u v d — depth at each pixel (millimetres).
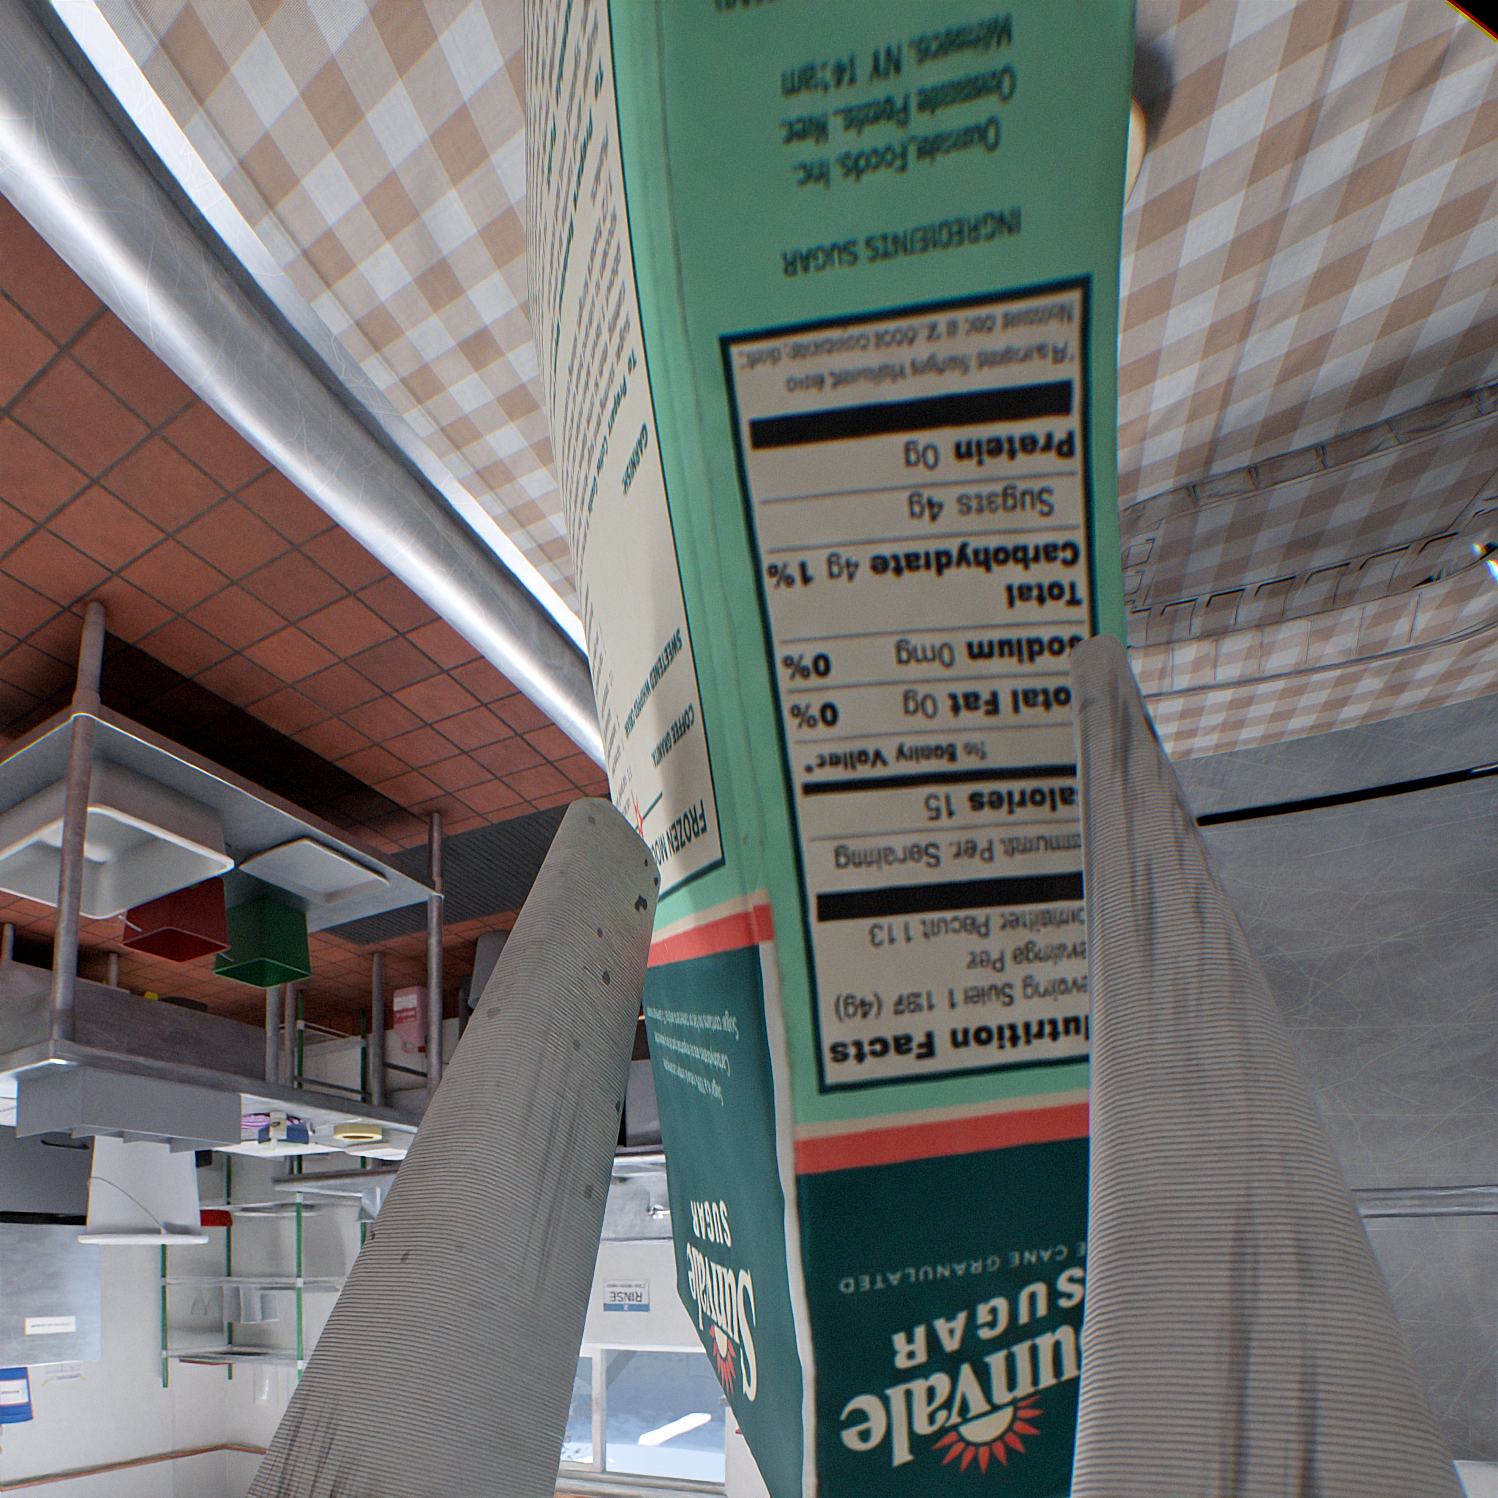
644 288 66
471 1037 83
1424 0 216
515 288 281
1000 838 74
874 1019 79
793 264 63
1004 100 60
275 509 1333
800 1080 81
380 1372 73
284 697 1879
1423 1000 577
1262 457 338
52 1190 3335
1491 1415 556
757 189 62
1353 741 531
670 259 63
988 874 75
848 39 59
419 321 293
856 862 75
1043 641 69
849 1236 84
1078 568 68
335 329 295
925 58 59
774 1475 103
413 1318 74
